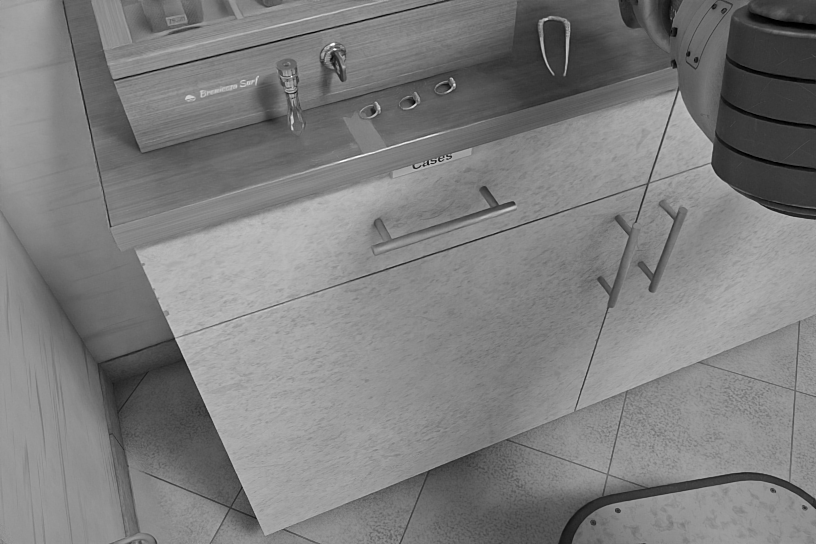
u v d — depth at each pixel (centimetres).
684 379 155.8
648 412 150.9
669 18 54.5
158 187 66.5
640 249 105.5
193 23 80.7
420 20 71.1
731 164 36.3
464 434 127.7
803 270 134.3
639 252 106.0
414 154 71.2
